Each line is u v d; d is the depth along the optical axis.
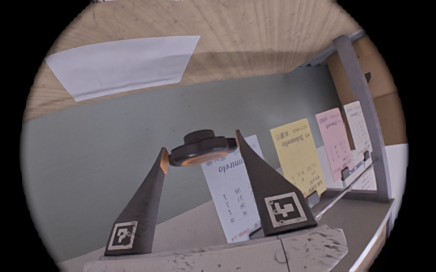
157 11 0.191
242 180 0.231
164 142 0.420
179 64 0.338
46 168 0.312
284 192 0.097
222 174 0.220
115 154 0.373
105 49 0.221
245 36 0.309
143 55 0.269
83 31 0.172
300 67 0.671
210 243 0.440
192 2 0.194
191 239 0.421
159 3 0.180
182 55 0.310
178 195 0.420
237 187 0.226
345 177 0.327
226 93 0.509
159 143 0.415
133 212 0.113
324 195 0.612
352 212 0.452
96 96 0.340
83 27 0.166
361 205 0.464
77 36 0.175
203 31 0.260
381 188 0.419
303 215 0.085
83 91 0.301
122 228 0.105
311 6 0.254
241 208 0.225
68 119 0.340
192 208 0.430
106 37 0.200
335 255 0.063
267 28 0.300
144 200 0.120
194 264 0.074
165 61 0.311
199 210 0.438
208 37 0.280
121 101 0.390
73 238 0.318
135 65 0.289
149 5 0.177
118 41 0.217
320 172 0.299
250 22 0.269
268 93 0.578
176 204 0.416
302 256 0.066
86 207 0.337
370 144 0.402
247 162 0.124
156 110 0.421
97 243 0.336
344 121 0.606
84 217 0.333
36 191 0.297
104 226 0.347
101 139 0.364
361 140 0.381
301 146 0.285
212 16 0.231
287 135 0.274
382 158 0.401
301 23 0.307
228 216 0.216
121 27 0.195
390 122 0.436
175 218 0.412
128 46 0.235
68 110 0.341
